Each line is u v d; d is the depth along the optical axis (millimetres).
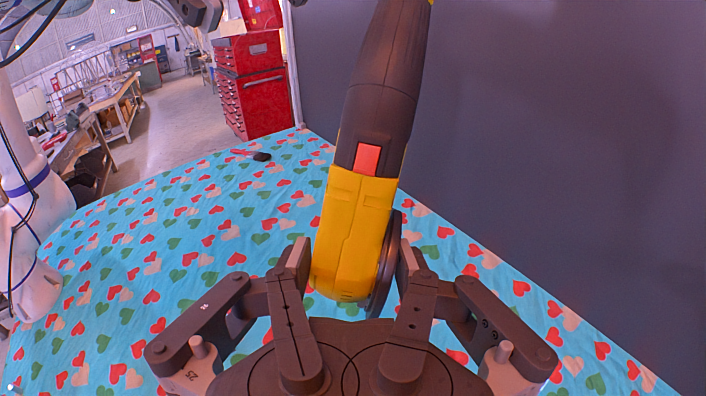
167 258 625
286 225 728
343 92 903
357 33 721
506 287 529
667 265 259
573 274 435
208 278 579
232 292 100
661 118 228
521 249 536
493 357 76
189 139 3355
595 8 249
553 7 303
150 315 482
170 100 5532
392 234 143
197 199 839
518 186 497
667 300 260
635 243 309
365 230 137
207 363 72
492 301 95
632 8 203
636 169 285
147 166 2800
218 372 75
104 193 2362
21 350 317
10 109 325
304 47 1003
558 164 408
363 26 689
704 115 169
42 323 397
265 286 114
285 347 67
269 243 674
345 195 135
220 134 3394
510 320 83
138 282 553
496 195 553
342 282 146
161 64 10541
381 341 80
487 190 569
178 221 748
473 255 613
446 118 593
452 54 508
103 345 400
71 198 551
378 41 128
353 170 129
